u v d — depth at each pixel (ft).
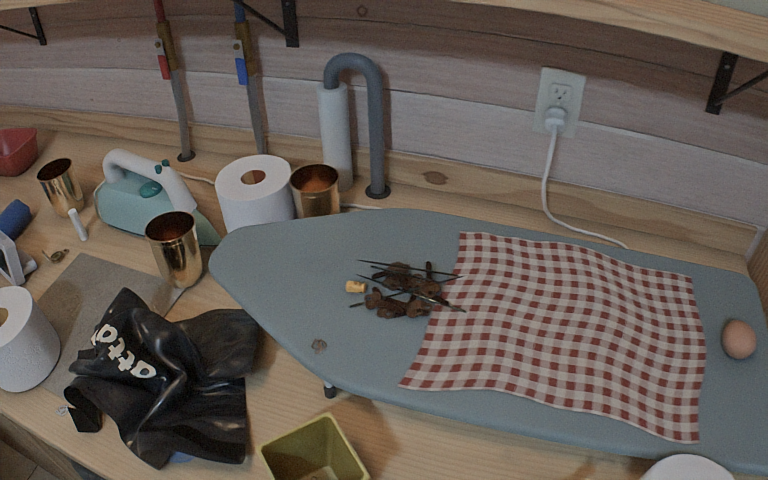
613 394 1.735
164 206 2.679
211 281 2.580
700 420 1.620
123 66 3.285
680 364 1.804
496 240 2.342
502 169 2.923
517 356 1.881
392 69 2.712
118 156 2.648
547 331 1.959
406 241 2.359
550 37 2.309
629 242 2.721
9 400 2.014
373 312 2.060
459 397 1.766
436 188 3.078
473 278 2.172
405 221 2.461
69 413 1.990
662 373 1.782
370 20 2.569
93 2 2.976
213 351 2.173
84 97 3.621
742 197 2.452
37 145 3.550
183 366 1.947
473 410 1.726
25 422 1.936
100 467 1.814
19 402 2.010
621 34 2.170
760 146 2.232
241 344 2.099
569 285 2.133
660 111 2.343
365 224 2.452
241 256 2.312
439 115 2.810
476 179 2.940
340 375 1.846
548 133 2.635
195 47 3.002
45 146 3.735
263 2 2.661
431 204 2.992
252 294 2.142
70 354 2.215
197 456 1.718
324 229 2.433
